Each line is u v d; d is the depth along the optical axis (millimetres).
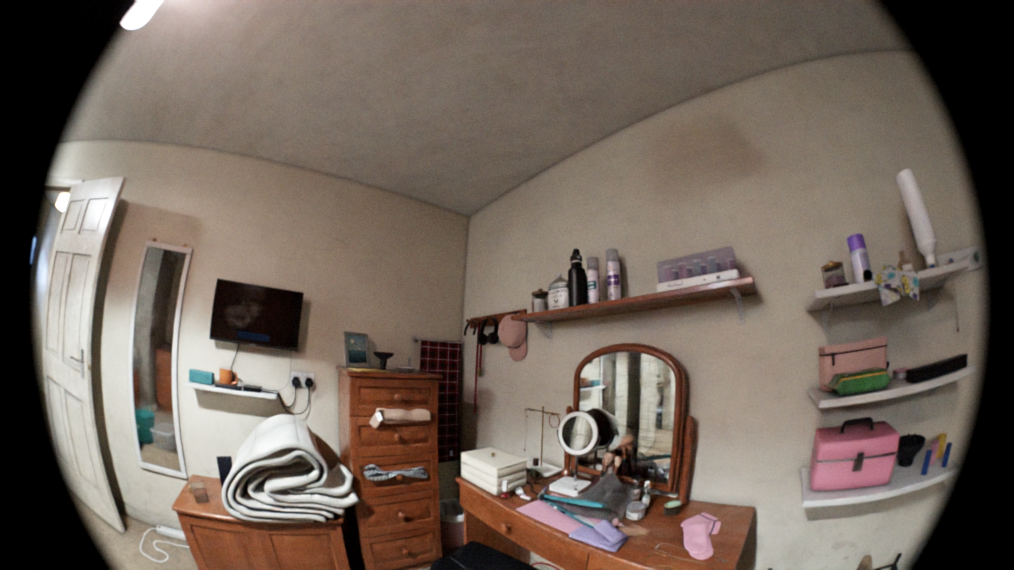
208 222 1051
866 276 346
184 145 856
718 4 451
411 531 1212
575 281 1173
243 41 488
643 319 1099
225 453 968
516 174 1725
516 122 1275
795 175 636
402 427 1320
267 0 368
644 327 1091
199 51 381
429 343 1889
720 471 742
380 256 1797
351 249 1672
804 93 529
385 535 1119
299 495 889
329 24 602
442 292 2068
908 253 275
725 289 720
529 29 753
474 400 1813
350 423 1154
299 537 823
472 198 2020
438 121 1254
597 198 1349
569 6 637
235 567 528
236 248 1182
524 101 1134
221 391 954
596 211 1347
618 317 1191
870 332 410
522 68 945
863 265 368
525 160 1582
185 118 679
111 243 503
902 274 225
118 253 559
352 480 1071
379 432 1236
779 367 666
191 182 942
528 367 1562
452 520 1478
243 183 1201
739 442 720
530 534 778
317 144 1288
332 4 518
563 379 1368
